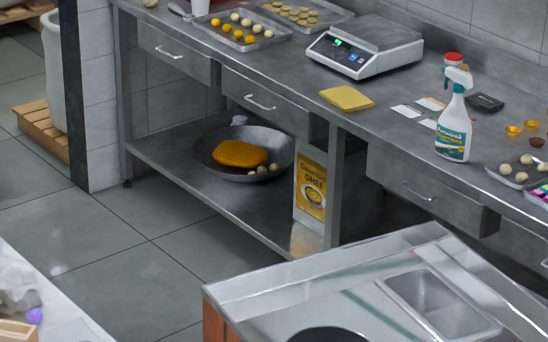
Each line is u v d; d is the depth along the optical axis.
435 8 4.005
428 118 3.578
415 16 4.064
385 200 4.408
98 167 4.806
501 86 3.803
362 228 4.192
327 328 2.833
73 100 4.691
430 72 3.889
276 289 2.765
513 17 3.742
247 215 4.287
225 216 4.325
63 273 4.315
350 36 3.892
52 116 5.049
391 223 4.261
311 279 2.806
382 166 3.497
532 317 2.665
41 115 5.233
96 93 4.651
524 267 4.034
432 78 3.846
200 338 3.987
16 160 5.076
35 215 4.674
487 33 3.850
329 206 3.790
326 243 3.864
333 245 3.856
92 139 4.729
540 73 3.693
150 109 4.861
